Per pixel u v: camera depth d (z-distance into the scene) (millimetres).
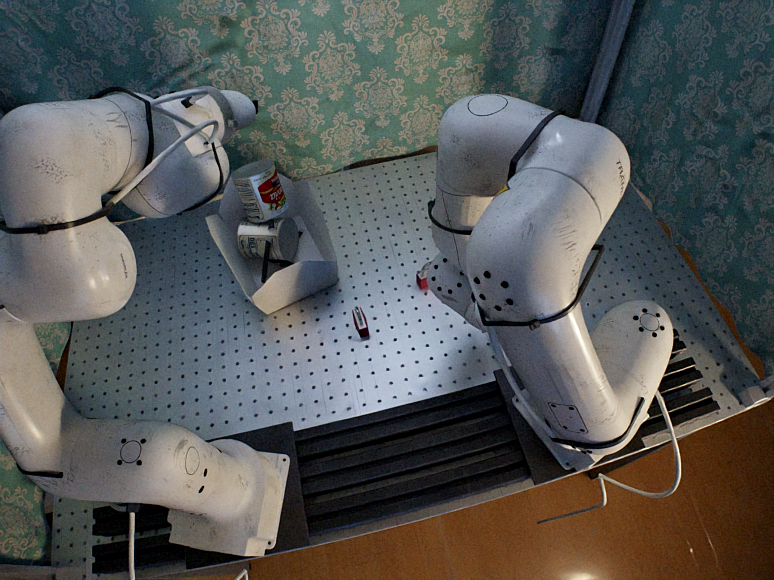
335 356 767
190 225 951
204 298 846
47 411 376
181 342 797
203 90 412
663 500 1337
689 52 691
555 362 311
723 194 709
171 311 834
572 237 283
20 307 293
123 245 325
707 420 663
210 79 775
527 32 836
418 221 918
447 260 539
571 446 401
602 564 1255
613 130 966
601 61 895
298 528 580
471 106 355
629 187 940
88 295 295
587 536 1303
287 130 891
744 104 617
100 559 571
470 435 645
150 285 871
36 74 658
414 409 669
